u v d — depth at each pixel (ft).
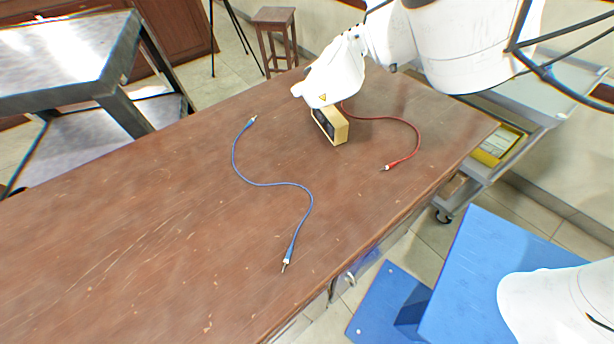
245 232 1.553
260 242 1.507
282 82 2.596
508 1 0.525
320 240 1.496
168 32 7.855
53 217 1.691
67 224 1.651
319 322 3.734
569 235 4.375
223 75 8.315
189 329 1.239
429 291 3.888
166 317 1.278
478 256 1.600
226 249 1.490
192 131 2.178
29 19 5.892
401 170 1.798
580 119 3.636
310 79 0.969
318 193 1.708
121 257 1.490
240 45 9.649
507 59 0.633
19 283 1.423
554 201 4.540
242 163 1.915
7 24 5.732
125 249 1.521
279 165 1.884
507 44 0.601
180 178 1.851
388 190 1.696
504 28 0.569
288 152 1.964
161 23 7.588
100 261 1.481
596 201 4.034
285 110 2.300
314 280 1.355
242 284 1.360
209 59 9.061
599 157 3.697
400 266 4.185
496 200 4.878
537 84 2.727
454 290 1.483
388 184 1.727
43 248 1.551
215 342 1.200
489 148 3.294
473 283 1.502
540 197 4.708
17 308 1.339
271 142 2.044
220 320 1.257
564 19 3.221
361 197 1.672
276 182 1.785
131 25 2.754
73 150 3.259
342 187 1.730
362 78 1.036
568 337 1.082
